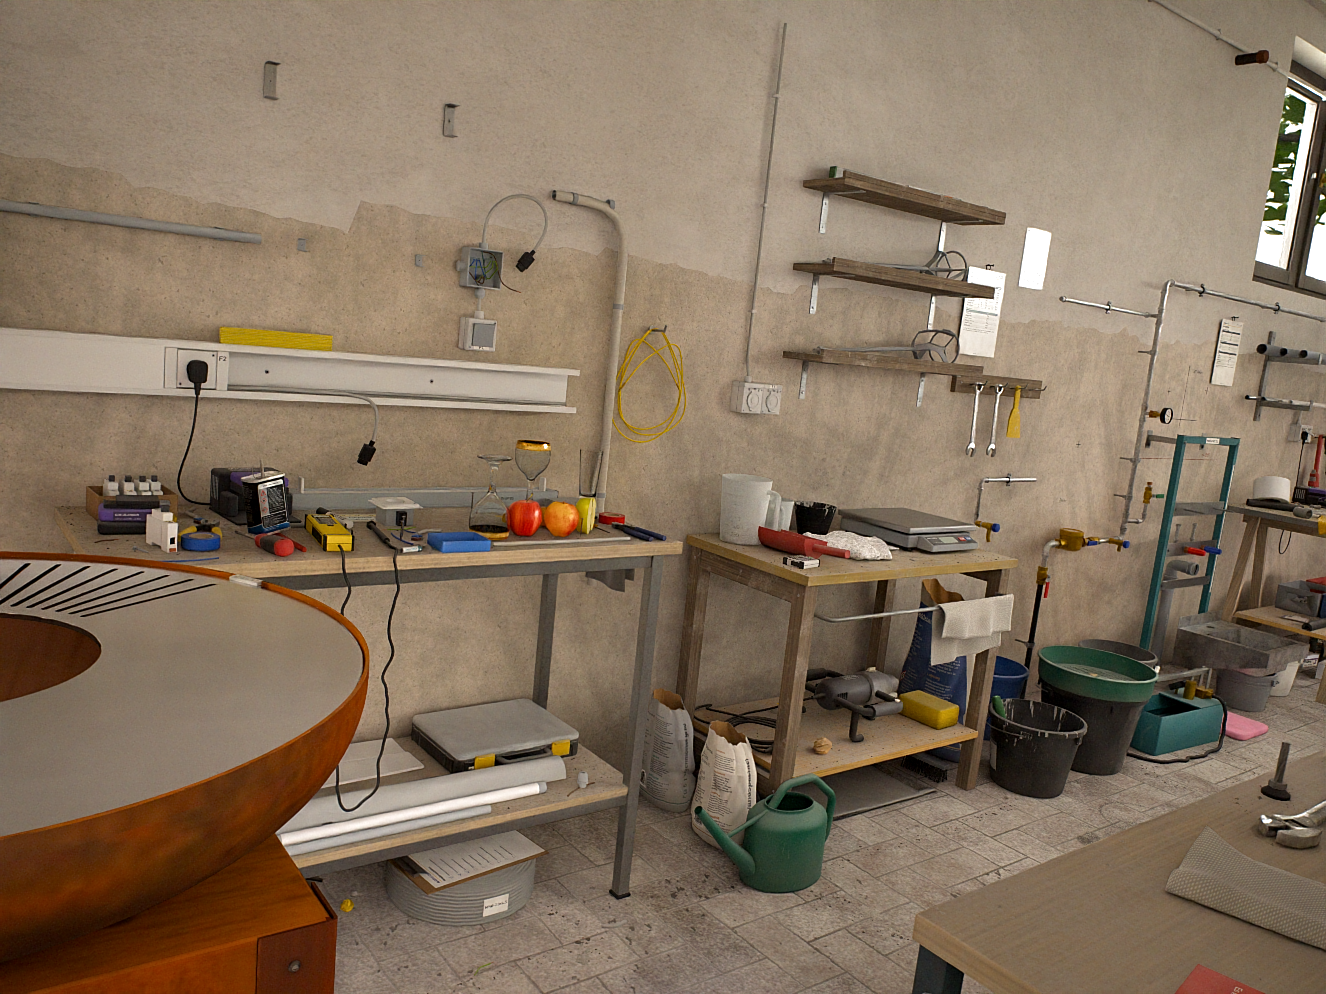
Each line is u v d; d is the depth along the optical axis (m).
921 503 3.615
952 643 2.945
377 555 1.869
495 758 2.356
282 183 2.155
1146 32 3.908
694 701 3.031
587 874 2.495
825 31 2.959
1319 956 0.872
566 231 2.578
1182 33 4.056
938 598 3.596
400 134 2.284
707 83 2.748
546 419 2.642
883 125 3.166
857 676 3.117
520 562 2.041
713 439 2.989
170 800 0.717
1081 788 3.331
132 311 2.029
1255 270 5.055
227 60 2.048
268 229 2.153
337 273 2.256
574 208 2.579
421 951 2.124
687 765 2.854
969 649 3.022
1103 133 3.860
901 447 3.495
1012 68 3.479
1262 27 4.417
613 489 2.810
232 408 2.177
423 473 2.467
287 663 1.013
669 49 2.658
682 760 2.846
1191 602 5.008
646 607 2.295
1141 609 4.717
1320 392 5.464
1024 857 2.813
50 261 1.930
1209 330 4.621
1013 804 3.153
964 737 3.146
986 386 3.681
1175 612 4.926
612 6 2.537
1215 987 0.809
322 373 2.273
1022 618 4.136
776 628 3.294
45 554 1.301
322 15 2.139
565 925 2.271
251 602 1.201
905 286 3.241
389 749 2.409
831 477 3.316
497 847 2.403
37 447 1.975
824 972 2.195
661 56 2.647
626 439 2.805
